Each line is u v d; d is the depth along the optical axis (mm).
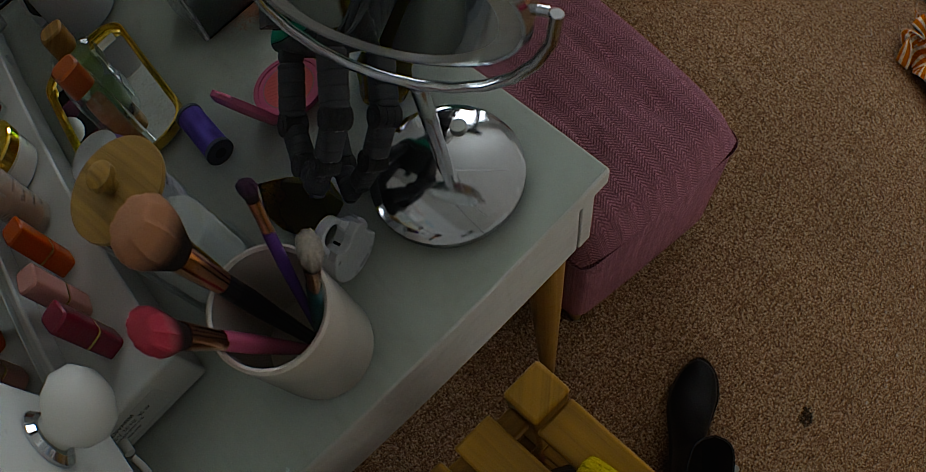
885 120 1258
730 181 1261
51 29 510
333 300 368
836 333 1103
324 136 408
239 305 379
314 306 364
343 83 404
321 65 400
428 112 404
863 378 1057
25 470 266
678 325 1166
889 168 1212
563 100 862
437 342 452
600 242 818
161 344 288
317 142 414
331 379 401
